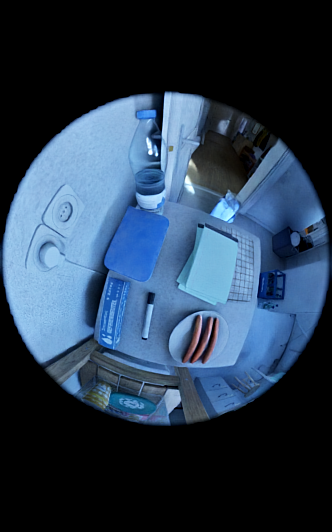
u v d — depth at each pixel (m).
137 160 0.307
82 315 0.264
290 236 0.930
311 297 0.371
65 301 0.187
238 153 2.136
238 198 1.425
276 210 0.987
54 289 0.150
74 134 0.052
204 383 0.694
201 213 0.379
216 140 2.506
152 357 0.257
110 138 0.136
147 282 0.313
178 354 0.253
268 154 0.506
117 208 0.337
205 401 0.411
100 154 0.148
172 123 0.140
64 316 0.179
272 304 1.002
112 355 0.308
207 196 1.471
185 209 0.379
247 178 1.807
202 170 1.657
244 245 0.358
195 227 0.363
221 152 2.087
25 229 0.062
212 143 2.284
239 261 0.341
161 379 0.211
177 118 0.121
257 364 0.856
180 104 0.073
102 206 0.256
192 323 0.282
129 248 0.257
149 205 0.285
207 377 0.841
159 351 0.264
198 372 0.886
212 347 0.249
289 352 0.640
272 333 1.006
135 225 0.272
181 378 0.224
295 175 0.341
